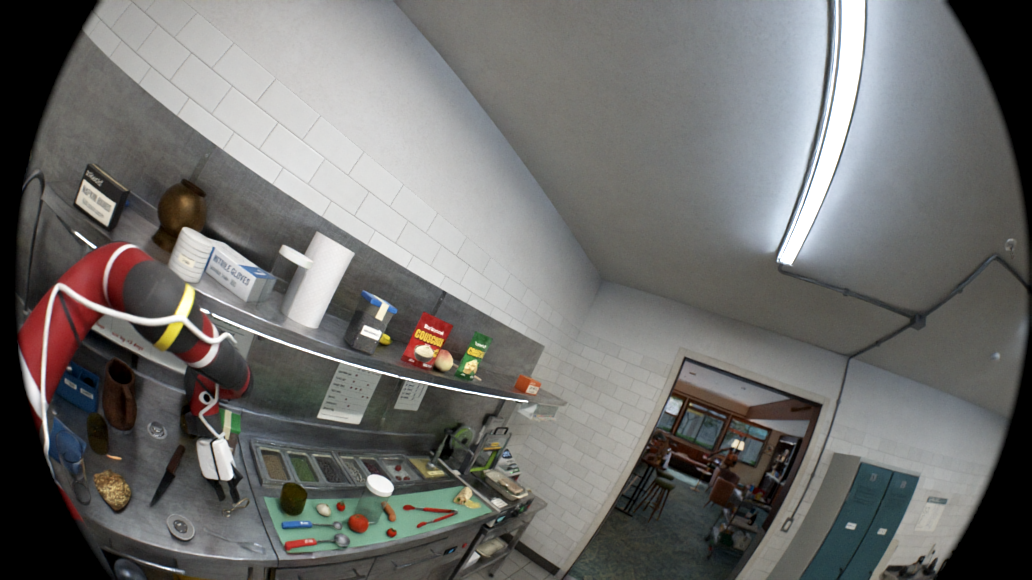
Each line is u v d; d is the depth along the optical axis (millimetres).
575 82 886
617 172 1246
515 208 1580
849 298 975
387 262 1093
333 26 646
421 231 1183
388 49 824
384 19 760
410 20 831
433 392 1450
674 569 2159
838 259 853
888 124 323
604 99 901
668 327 2262
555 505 2070
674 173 1065
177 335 230
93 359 226
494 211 1469
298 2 517
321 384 970
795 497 1235
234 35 419
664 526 3356
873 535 499
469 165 1273
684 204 1204
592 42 705
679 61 628
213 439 423
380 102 885
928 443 603
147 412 383
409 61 902
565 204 1751
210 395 432
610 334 2477
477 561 1361
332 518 646
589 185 1449
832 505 880
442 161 1163
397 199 1060
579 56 775
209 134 492
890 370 1109
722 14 434
